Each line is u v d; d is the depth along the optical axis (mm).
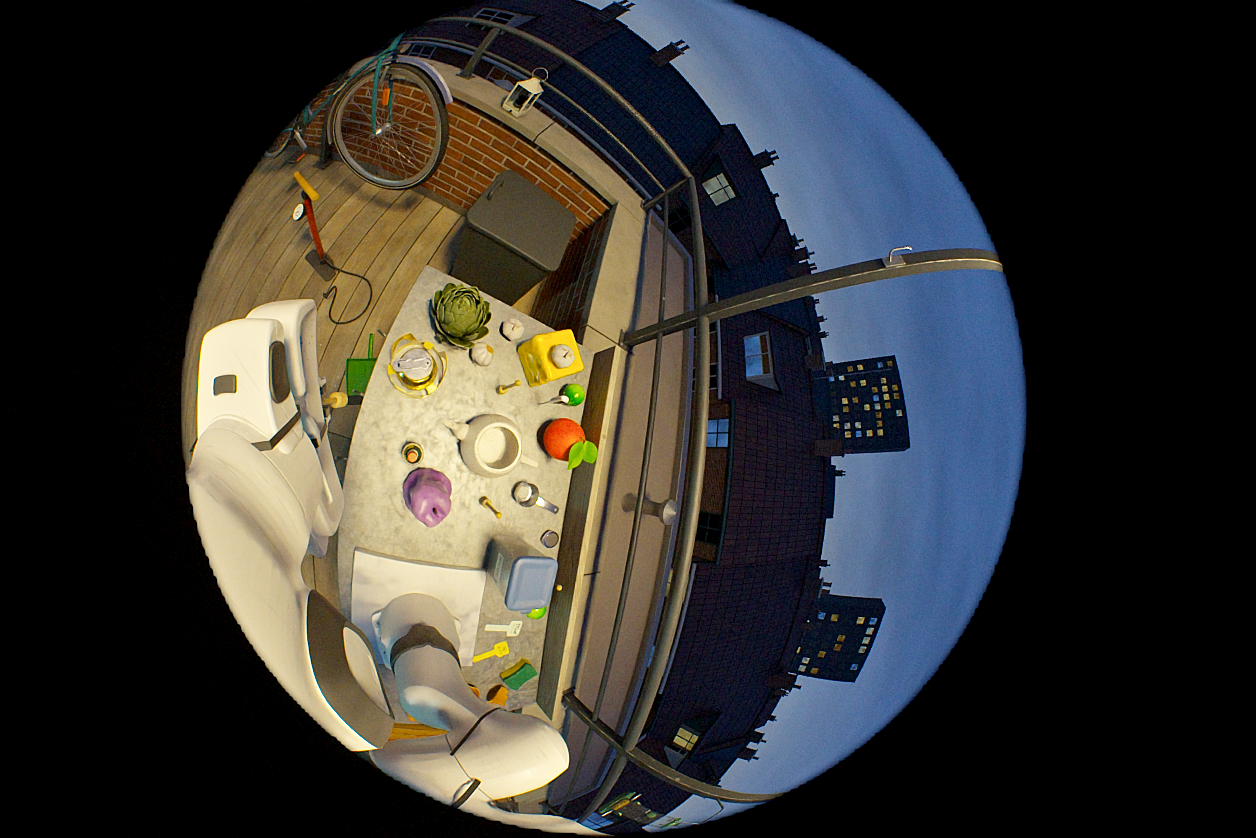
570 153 840
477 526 444
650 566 2185
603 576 1765
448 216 1127
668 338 2700
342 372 781
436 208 1066
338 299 743
